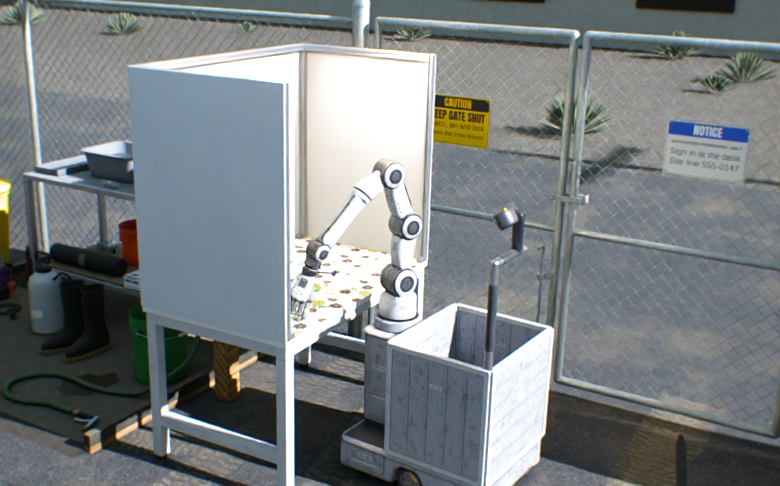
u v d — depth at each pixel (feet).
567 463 13.897
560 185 15.080
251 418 14.975
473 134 15.729
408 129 14.776
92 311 16.896
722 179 13.847
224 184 11.722
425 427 12.384
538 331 13.128
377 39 16.124
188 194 12.056
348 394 15.862
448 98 15.798
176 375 16.048
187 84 11.604
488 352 11.583
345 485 13.180
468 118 15.702
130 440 14.221
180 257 12.406
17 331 18.016
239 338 12.332
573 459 14.011
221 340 12.499
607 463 13.925
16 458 13.648
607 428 14.952
